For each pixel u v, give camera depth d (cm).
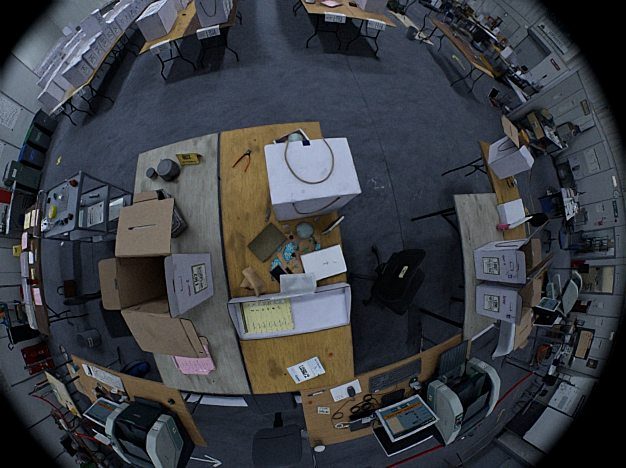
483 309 102.1
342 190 70.2
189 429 89.5
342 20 158.5
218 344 99.3
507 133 89.4
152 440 52.9
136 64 207.5
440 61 248.7
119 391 87.7
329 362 101.6
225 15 128.8
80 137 184.7
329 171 70.8
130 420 60.2
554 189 248.7
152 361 159.0
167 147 111.6
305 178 70.0
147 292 81.3
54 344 134.9
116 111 193.2
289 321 101.3
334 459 150.4
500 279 88.5
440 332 182.1
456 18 359.1
